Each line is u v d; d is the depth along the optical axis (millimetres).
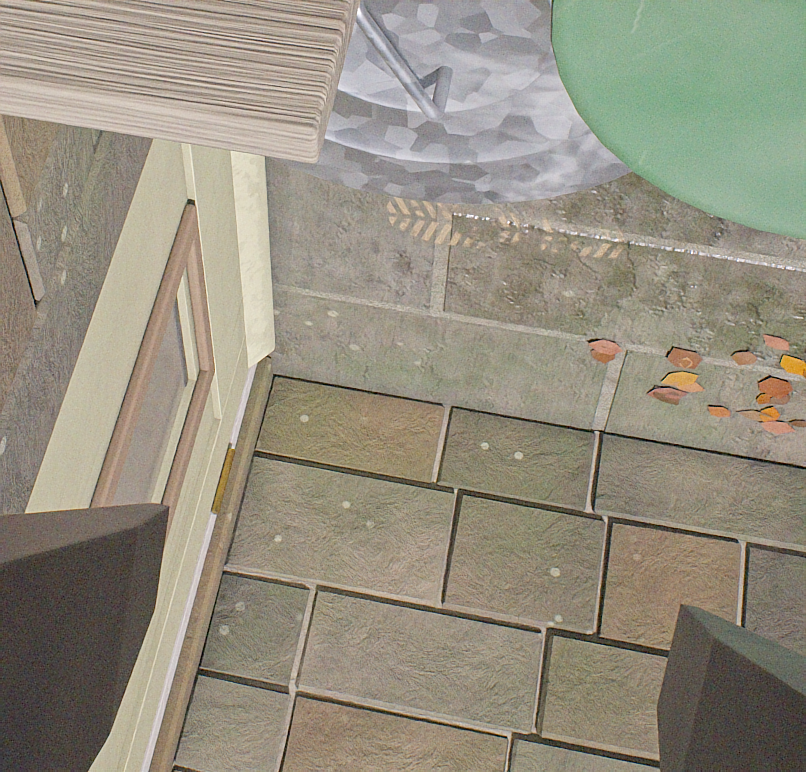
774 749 108
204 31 519
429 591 2336
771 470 2452
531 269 2194
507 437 2488
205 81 506
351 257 2257
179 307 1958
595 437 2494
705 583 2345
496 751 2206
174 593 2127
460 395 2496
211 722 2223
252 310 2328
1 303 1153
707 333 2232
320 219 2199
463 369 2434
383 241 2211
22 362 1227
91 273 1368
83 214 1314
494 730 2227
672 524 2401
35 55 512
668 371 2328
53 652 113
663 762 134
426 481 2446
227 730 2216
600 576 2360
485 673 2268
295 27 520
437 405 2520
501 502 2419
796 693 106
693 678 128
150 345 1738
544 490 2434
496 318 2306
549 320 2284
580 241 2123
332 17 522
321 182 2132
